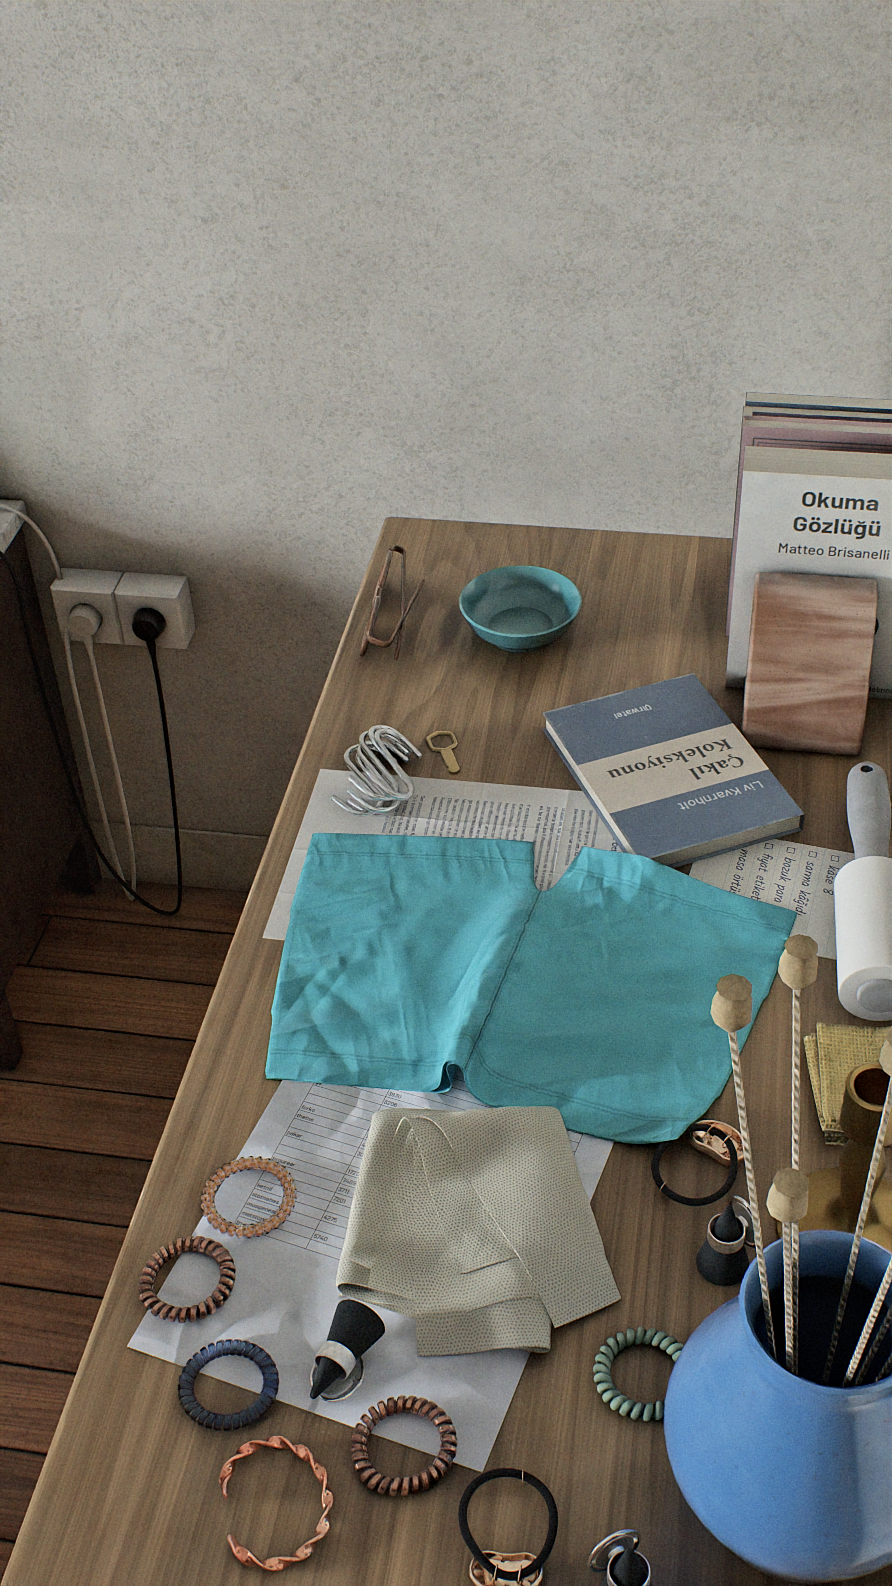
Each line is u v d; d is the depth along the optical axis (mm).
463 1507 879
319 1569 871
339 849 1260
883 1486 768
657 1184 1024
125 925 2479
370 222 1821
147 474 2078
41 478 2108
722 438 1917
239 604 2184
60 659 2294
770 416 1331
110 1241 2085
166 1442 925
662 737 1318
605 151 1730
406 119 1742
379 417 1973
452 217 1802
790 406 1344
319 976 1169
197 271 1892
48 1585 870
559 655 1426
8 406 2048
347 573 2124
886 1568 861
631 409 1913
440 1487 901
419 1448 917
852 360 1831
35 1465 1875
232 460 2045
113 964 2423
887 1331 868
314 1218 1027
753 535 1292
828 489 1256
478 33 1675
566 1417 928
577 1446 915
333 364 1939
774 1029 1123
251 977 1173
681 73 1667
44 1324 2004
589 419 1930
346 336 1913
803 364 1844
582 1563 869
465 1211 1008
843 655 1289
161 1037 2326
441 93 1719
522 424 1948
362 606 1487
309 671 2236
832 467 1257
